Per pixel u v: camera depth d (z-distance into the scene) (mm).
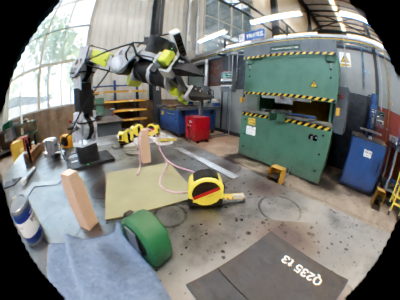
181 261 190
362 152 1513
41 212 208
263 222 267
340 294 83
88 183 359
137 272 156
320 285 120
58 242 163
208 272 174
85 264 129
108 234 212
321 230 227
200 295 138
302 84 1865
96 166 461
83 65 361
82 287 91
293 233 233
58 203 257
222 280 159
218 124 5097
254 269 173
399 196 890
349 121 2135
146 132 484
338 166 2427
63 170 406
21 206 117
